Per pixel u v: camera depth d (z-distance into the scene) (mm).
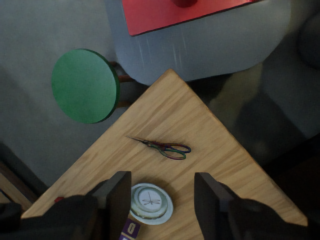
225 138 285
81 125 963
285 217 297
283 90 703
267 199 296
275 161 763
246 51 438
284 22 406
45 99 972
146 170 334
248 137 781
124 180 75
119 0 474
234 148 286
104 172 358
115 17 487
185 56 473
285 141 750
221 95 761
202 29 447
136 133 318
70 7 808
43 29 867
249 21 421
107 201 55
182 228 351
